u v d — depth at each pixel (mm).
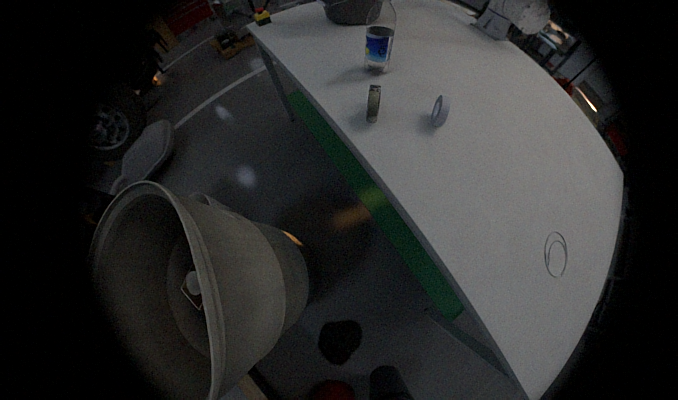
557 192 336
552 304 255
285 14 586
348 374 845
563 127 419
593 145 415
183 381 238
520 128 391
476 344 471
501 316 257
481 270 284
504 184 335
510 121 395
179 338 368
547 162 362
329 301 983
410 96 397
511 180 339
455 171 340
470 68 460
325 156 1249
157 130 984
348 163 975
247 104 1416
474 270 284
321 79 411
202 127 1351
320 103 384
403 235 870
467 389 783
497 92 431
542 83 497
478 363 843
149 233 367
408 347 902
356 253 1068
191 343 394
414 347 901
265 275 398
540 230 306
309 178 1200
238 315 256
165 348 294
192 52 1928
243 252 352
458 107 395
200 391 228
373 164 339
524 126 395
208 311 184
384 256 1065
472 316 314
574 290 260
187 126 1366
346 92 395
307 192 1171
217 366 164
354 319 954
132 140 1077
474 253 293
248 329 270
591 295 250
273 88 1472
